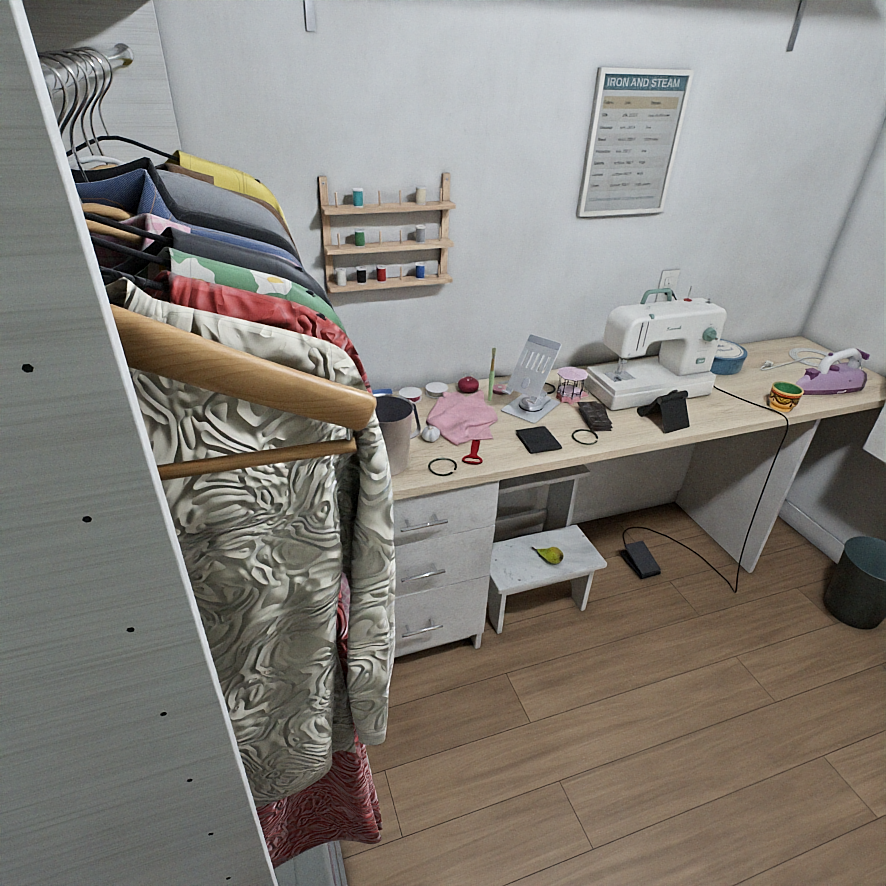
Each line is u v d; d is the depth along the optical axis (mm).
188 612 406
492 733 1772
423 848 1513
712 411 1874
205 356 367
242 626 558
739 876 1484
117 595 379
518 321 1936
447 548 1682
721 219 1984
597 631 2096
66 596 367
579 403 1835
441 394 1887
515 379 1784
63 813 474
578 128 1663
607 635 2083
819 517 2467
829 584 2220
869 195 2072
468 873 1471
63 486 329
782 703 1885
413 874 1465
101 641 395
